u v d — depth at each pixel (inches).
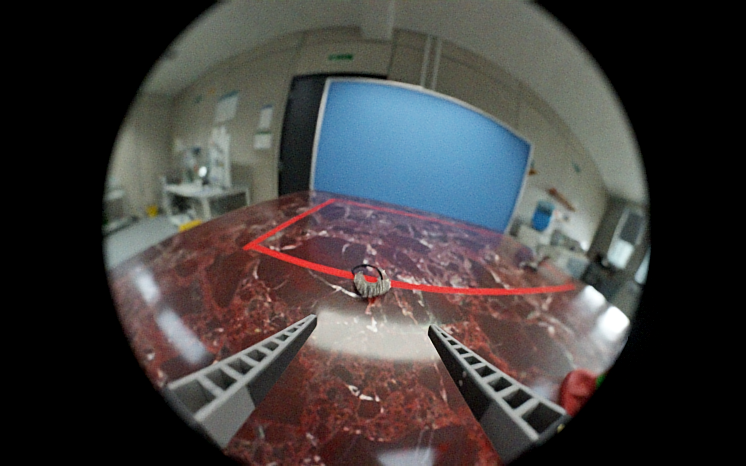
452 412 2.39
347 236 15.92
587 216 44.97
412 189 38.94
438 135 32.63
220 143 35.18
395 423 2.23
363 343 5.49
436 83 36.30
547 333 4.79
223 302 4.69
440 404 2.81
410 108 30.46
